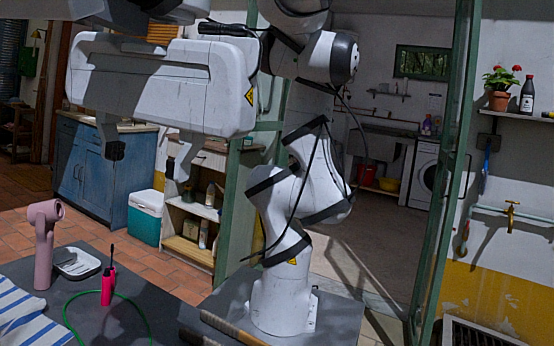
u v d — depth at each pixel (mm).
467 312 1786
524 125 1729
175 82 290
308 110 777
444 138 1869
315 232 3224
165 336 604
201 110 279
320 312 871
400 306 2095
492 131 1804
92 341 560
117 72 317
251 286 964
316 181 763
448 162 1613
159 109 295
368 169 4610
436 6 4305
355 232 3314
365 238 3184
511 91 1772
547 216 1645
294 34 672
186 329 600
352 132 4665
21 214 2633
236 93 268
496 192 1772
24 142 4225
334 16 5538
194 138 292
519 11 1771
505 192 1750
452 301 1829
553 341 1600
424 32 4854
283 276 777
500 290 1720
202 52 281
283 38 698
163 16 306
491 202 1780
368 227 3477
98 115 334
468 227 1772
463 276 1814
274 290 781
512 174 1740
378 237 3232
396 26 5055
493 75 1750
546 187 1658
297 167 828
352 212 3905
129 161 2758
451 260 1853
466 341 1699
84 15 193
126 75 312
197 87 282
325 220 763
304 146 776
